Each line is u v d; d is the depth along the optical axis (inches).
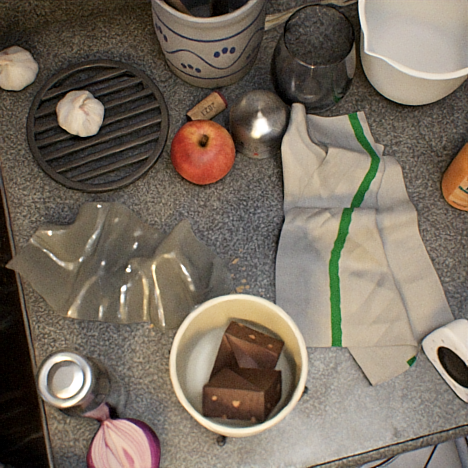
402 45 35.84
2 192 33.86
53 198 33.96
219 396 26.07
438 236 33.37
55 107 34.45
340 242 32.07
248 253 33.20
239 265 33.05
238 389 25.87
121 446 29.32
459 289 32.70
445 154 34.45
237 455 30.83
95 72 35.70
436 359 31.11
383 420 31.18
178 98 35.30
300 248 32.40
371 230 31.54
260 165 34.35
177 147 32.09
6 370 31.67
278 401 27.66
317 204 33.65
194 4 36.07
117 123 34.97
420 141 34.63
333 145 33.41
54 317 32.46
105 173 34.28
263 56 35.89
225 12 32.17
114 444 29.45
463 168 30.79
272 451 30.87
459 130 34.77
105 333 32.25
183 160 31.97
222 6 31.66
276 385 27.30
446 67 35.47
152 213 33.74
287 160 32.56
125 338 32.19
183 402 25.03
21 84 34.45
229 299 26.03
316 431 31.08
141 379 31.71
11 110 35.18
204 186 34.08
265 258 33.13
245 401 25.81
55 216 33.73
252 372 27.80
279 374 27.78
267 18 36.33
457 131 34.76
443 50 35.70
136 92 34.64
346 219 31.58
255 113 32.46
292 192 33.24
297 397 25.05
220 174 32.49
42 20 36.16
